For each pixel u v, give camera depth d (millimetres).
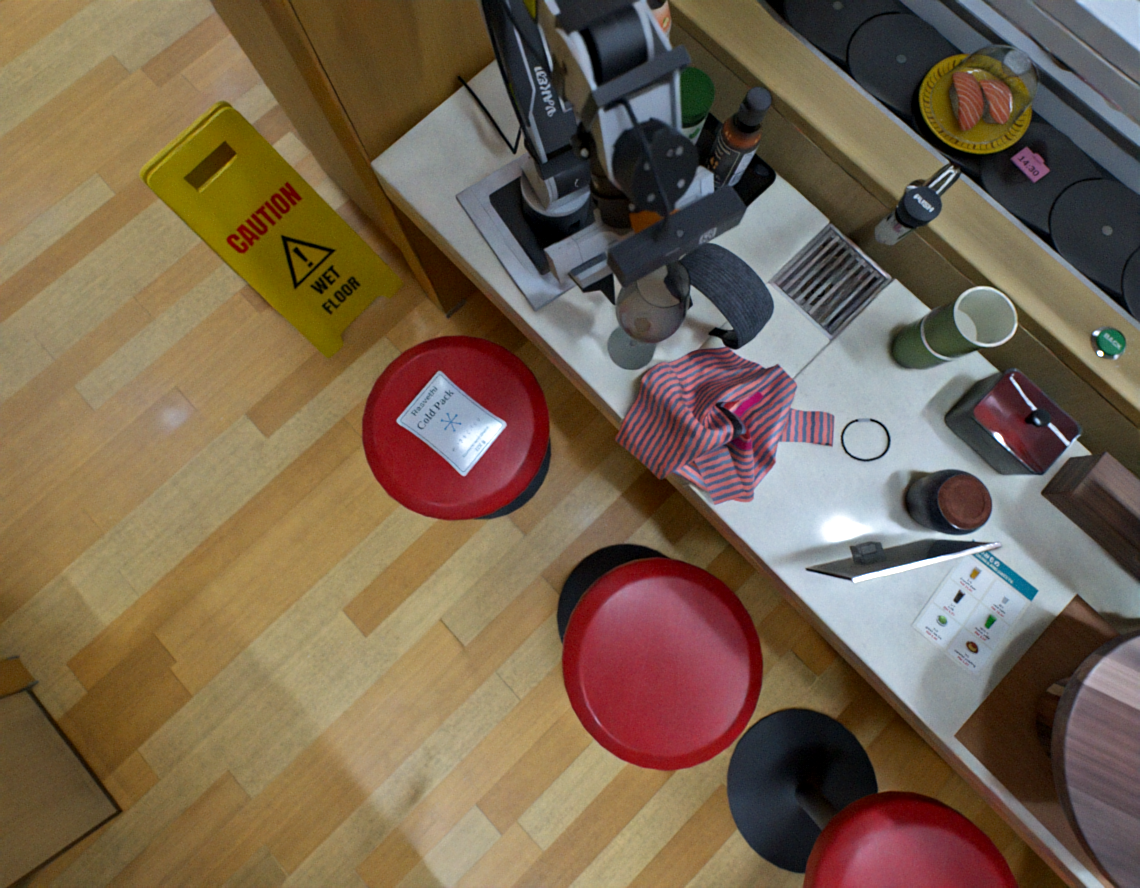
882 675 733
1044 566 756
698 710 969
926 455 780
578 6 427
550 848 1348
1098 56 535
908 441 783
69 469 1495
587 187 736
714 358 777
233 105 1672
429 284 1339
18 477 1492
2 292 1576
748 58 774
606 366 801
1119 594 750
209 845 1349
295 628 1430
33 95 1677
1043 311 715
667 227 467
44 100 1674
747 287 675
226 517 1475
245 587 1446
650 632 990
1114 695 597
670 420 732
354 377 1537
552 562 1457
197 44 1705
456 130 861
